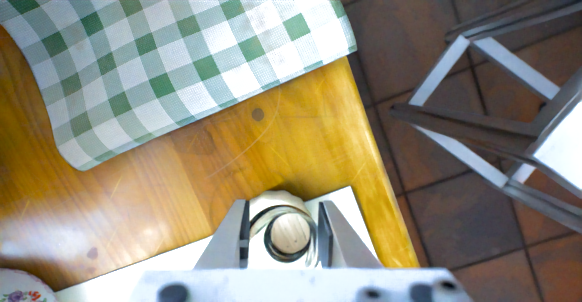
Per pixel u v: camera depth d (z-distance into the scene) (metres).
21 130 0.310
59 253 0.330
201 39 0.261
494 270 1.261
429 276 0.084
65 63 0.284
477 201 1.219
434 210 1.231
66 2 0.275
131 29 0.273
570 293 1.263
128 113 0.266
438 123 0.735
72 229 0.325
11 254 0.332
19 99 0.305
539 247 1.238
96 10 0.277
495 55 0.999
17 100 0.306
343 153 0.301
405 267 0.317
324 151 0.301
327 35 0.253
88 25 0.279
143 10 0.273
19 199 0.322
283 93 0.294
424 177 1.212
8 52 0.299
